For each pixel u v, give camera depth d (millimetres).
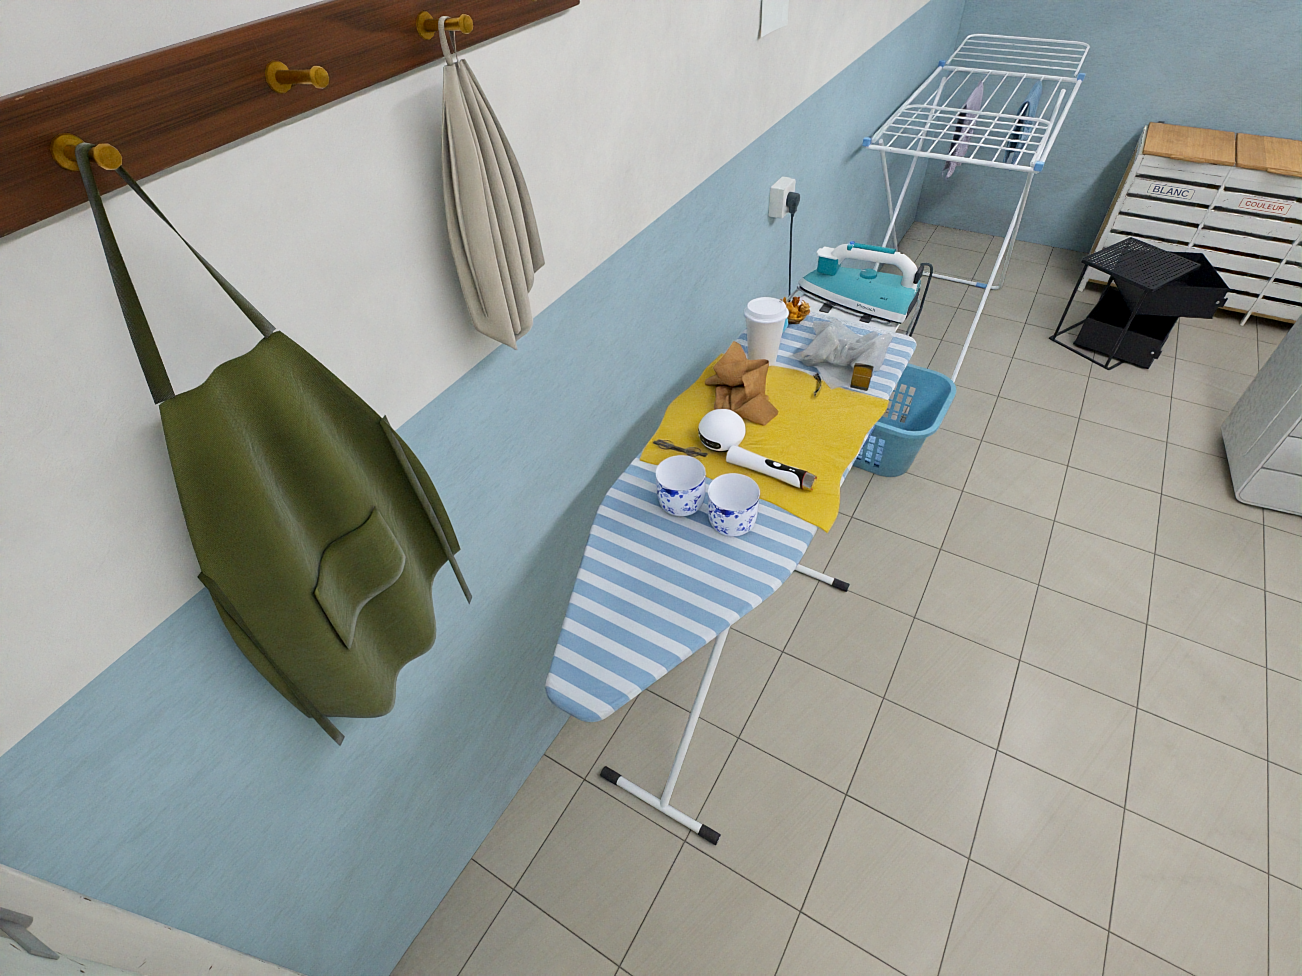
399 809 1280
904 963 1431
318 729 1008
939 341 2984
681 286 1546
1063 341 2929
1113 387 2696
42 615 624
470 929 1529
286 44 618
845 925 1488
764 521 1147
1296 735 1702
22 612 608
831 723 1812
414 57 737
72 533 623
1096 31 2862
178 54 548
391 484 911
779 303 1381
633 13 1062
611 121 1111
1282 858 1514
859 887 1538
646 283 1401
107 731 719
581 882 1583
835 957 1448
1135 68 2874
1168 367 2763
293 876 1074
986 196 3518
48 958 649
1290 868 1499
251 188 656
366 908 1299
